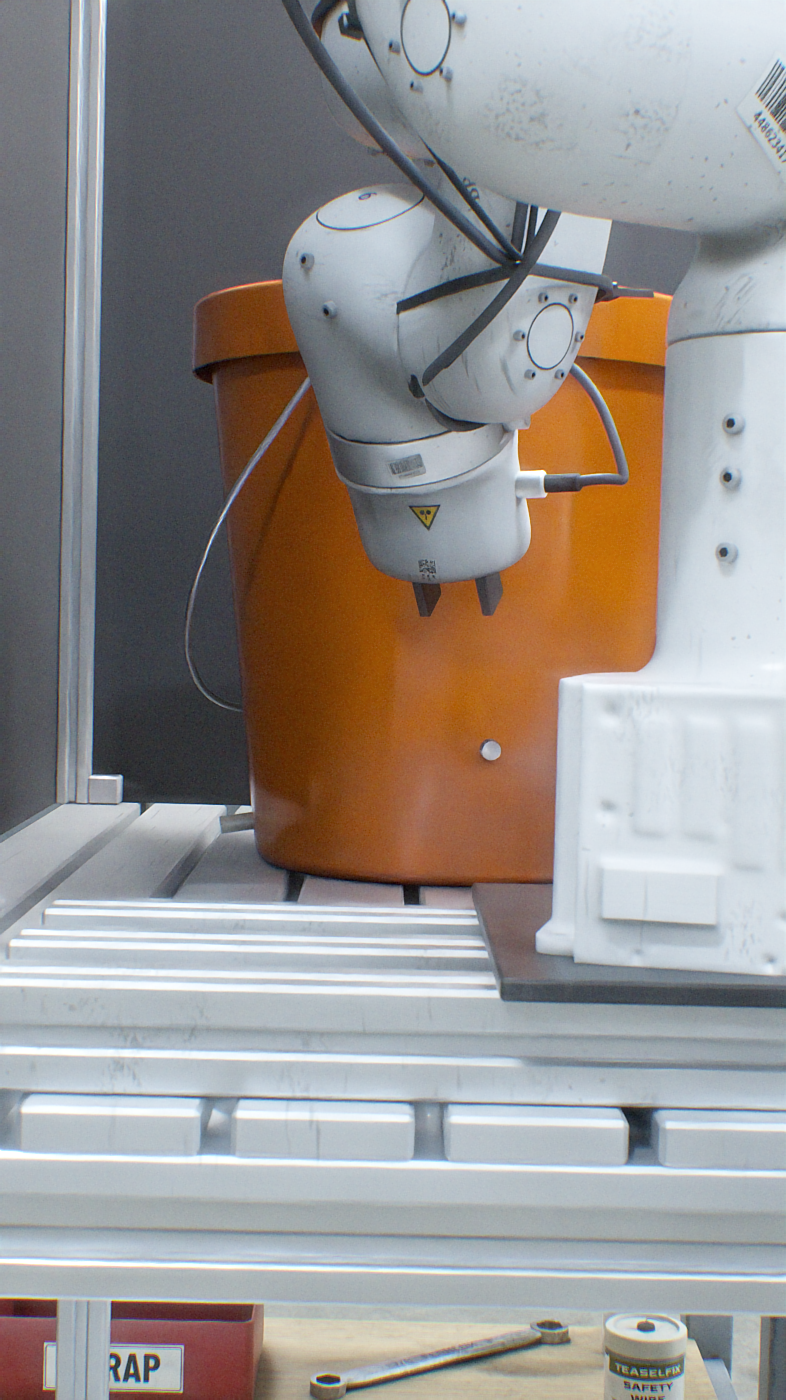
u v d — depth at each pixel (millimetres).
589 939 537
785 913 526
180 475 1275
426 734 920
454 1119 517
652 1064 530
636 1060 532
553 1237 529
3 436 1066
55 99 1199
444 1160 519
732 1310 530
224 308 940
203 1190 517
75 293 1250
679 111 523
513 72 509
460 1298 529
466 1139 517
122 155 1266
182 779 1284
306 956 587
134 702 1282
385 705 922
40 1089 528
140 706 1282
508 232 718
